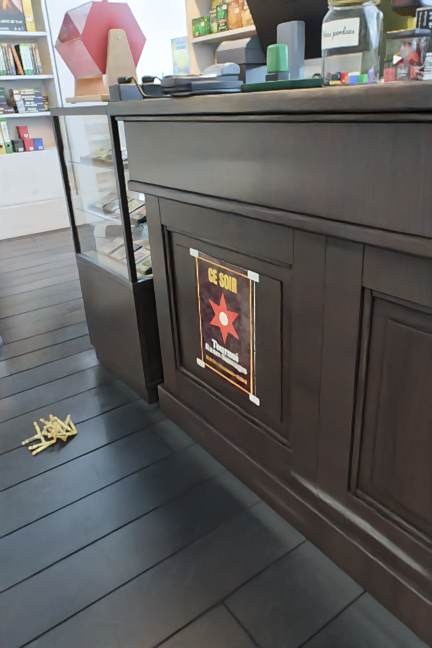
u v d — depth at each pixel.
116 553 1.216
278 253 1.032
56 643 1.021
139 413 1.756
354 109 0.722
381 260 0.827
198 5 2.785
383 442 0.957
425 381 0.838
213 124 1.042
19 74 4.036
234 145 1.006
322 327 0.987
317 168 0.847
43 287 3.040
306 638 1.004
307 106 0.789
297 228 0.916
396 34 0.664
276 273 1.082
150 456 1.540
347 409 0.995
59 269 3.359
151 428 1.671
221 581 1.131
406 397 0.881
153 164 1.289
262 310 1.151
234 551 1.203
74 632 1.040
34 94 4.113
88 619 1.065
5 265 3.509
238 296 1.211
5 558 1.221
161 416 1.732
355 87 0.711
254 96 0.879
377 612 1.046
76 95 1.662
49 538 1.269
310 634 1.011
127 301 1.661
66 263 3.477
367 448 1.006
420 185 0.704
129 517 1.319
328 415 1.047
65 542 1.255
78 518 1.325
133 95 1.303
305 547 1.203
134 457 1.540
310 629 1.020
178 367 1.588
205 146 1.086
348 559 1.106
